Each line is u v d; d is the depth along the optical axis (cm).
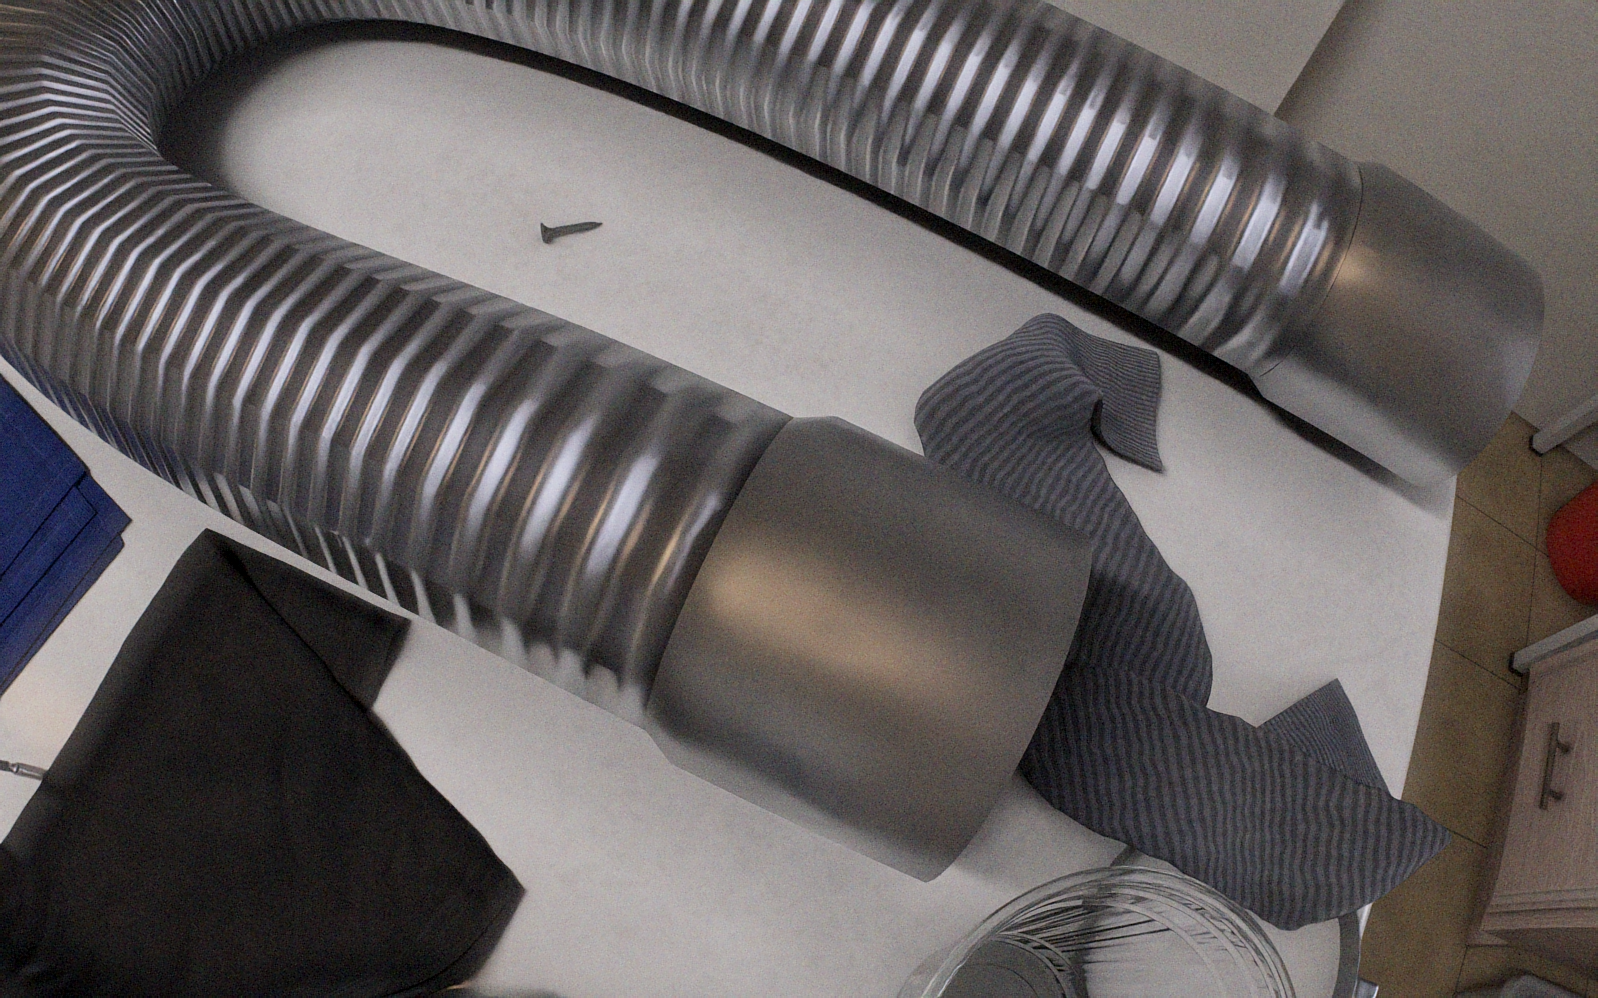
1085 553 24.3
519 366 24.4
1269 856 30.2
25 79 27.3
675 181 38.8
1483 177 127.7
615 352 26.2
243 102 38.8
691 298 36.9
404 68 40.1
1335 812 29.3
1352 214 29.6
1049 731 31.9
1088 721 32.0
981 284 38.5
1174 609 33.4
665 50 34.4
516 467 23.3
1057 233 33.1
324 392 23.7
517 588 23.7
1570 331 141.2
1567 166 117.2
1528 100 112.5
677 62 34.6
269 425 23.8
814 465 23.5
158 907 26.6
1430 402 30.1
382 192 37.5
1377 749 33.2
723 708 22.7
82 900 26.1
